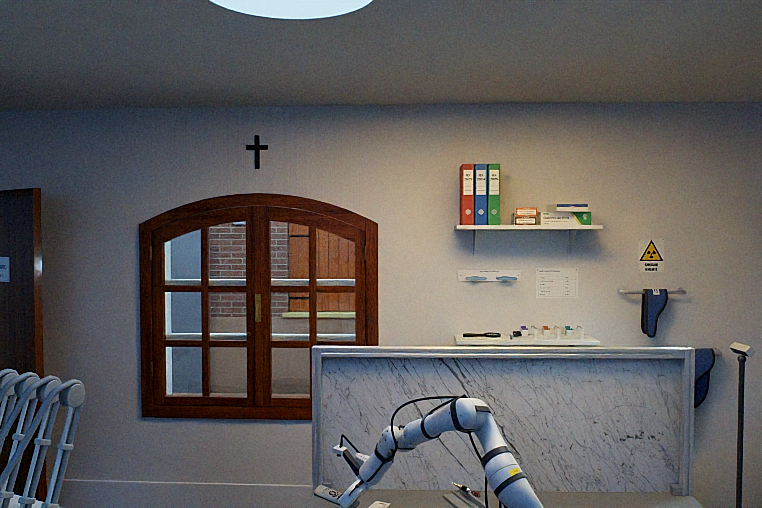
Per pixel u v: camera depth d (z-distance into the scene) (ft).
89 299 11.186
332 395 9.129
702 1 5.991
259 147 10.939
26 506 4.112
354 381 9.109
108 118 11.101
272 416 11.005
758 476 10.716
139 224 11.044
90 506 11.220
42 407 3.963
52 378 4.253
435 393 9.056
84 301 11.191
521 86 9.541
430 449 9.077
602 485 8.968
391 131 10.879
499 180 10.115
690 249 10.689
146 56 7.845
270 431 11.086
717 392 10.718
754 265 10.645
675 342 10.734
